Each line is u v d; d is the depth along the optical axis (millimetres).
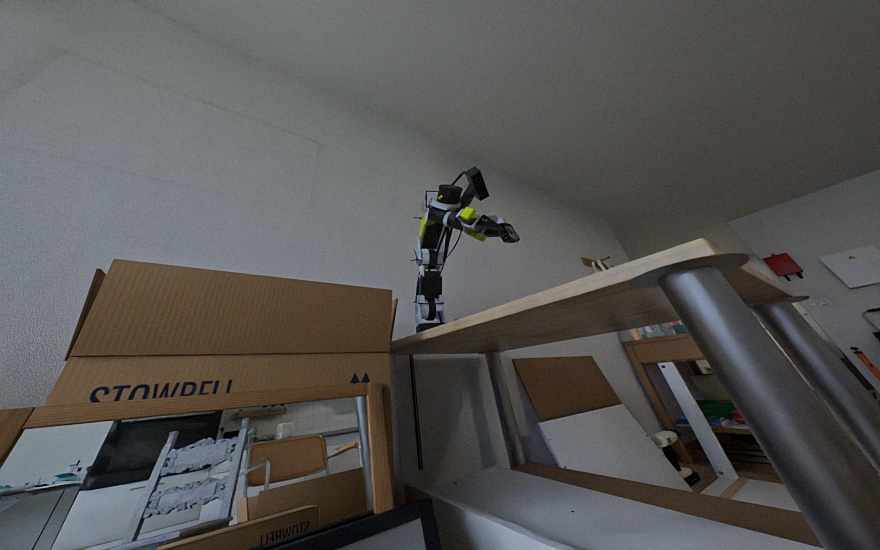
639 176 2366
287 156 1109
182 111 965
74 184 699
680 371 1998
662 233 3438
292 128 1204
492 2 1191
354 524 343
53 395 312
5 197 621
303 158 1148
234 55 1248
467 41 1321
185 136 923
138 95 911
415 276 1138
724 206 2944
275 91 1268
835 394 430
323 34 1250
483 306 1260
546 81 1532
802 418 208
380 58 1360
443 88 1524
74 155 731
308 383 448
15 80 748
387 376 521
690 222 3224
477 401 989
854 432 414
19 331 536
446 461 828
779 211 2979
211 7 1135
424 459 799
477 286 1309
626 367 1638
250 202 924
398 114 1648
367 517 361
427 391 910
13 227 604
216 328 411
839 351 3573
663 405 1523
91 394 326
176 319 390
